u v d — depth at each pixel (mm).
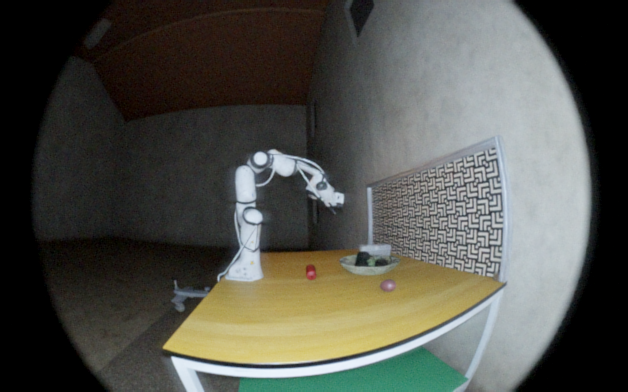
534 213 441
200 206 6738
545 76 231
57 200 2364
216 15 3621
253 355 361
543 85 266
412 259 1295
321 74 4766
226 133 7153
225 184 6975
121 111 5803
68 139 2695
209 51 4874
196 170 6833
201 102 6985
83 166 3830
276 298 758
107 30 1777
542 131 355
